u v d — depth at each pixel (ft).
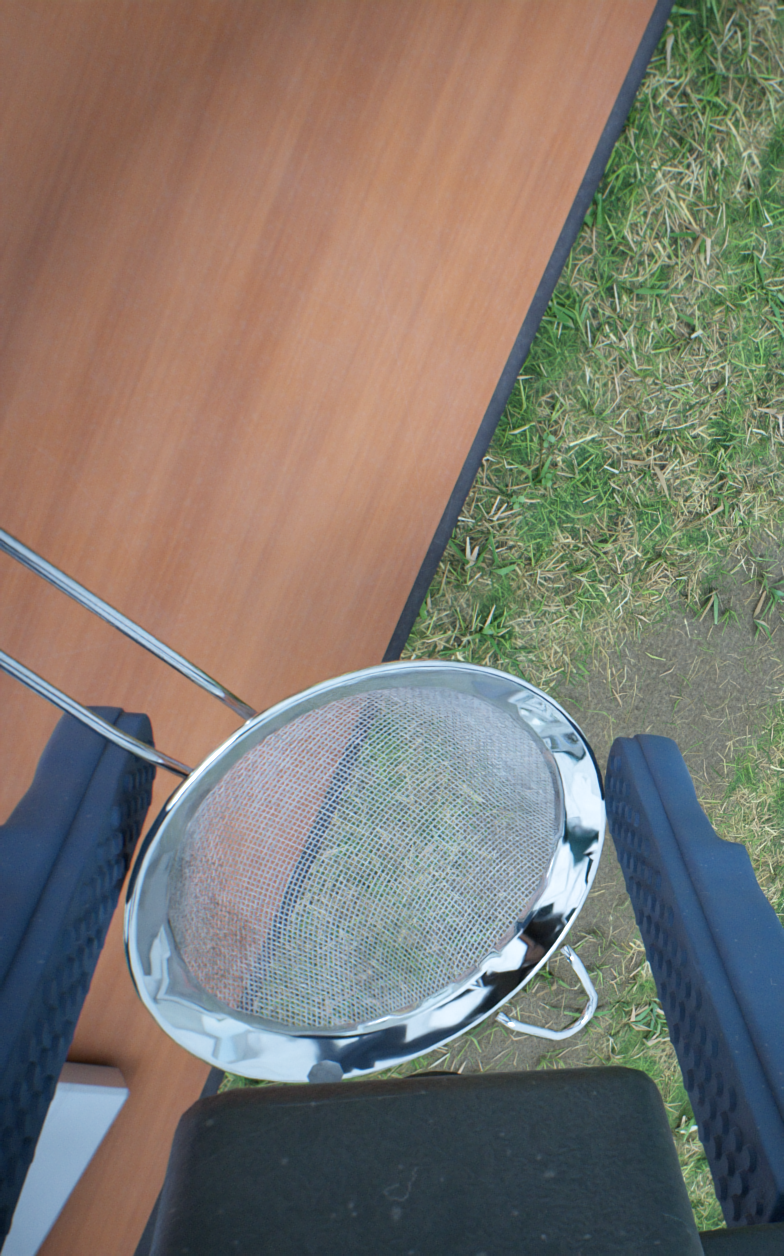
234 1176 0.204
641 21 0.923
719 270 3.882
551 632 4.021
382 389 0.901
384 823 3.872
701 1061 0.436
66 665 0.827
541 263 0.949
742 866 0.521
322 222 0.823
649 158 3.539
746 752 4.998
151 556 0.836
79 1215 1.017
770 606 4.725
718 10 3.495
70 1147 0.935
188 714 0.902
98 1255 1.048
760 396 4.231
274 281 0.817
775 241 3.992
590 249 3.529
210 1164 0.205
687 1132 5.805
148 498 0.819
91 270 0.741
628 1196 0.220
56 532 0.789
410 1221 0.204
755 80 3.680
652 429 3.961
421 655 3.705
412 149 0.844
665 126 3.532
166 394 0.800
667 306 3.801
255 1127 0.214
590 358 3.684
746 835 5.235
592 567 4.027
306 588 0.925
